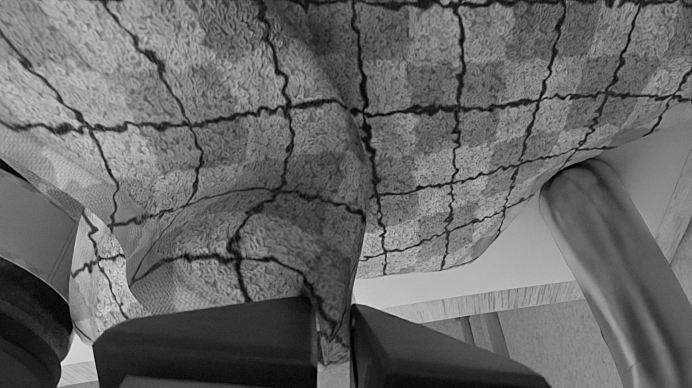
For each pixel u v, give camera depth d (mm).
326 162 104
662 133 184
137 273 94
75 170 113
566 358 537
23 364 124
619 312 154
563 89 136
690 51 133
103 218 116
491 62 119
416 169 145
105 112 104
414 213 163
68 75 97
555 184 189
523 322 734
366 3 105
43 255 133
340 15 108
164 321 57
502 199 183
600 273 163
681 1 123
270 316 74
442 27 110
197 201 107
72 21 86
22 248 128
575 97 141
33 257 130
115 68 95
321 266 94
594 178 180
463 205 172
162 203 113
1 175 131
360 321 92
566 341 525
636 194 212
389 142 134
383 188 147
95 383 1176
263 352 54
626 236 162
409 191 152
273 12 93
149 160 113
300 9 108
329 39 113
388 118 129
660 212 225
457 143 140
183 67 95
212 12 87
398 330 85
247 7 89
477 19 109
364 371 78
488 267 240
